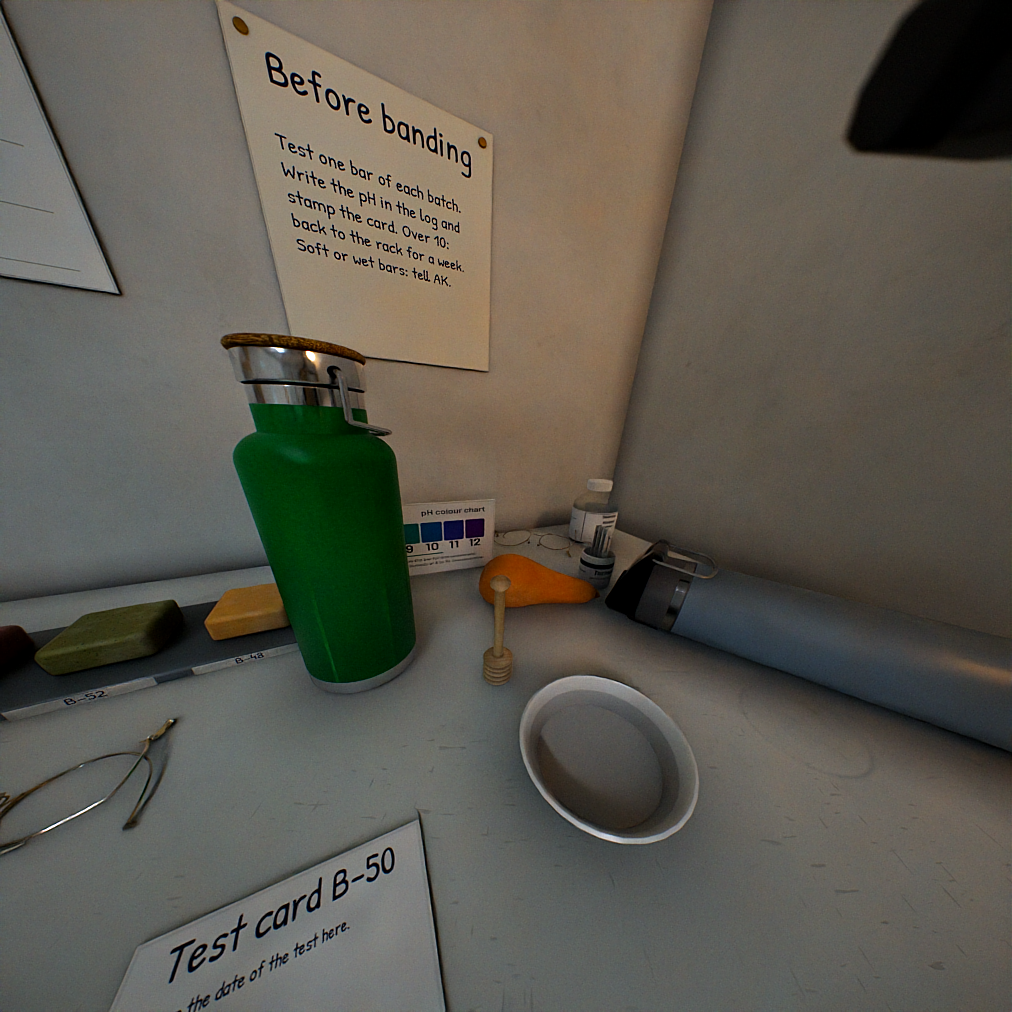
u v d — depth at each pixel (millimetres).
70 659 194
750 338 369
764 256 345
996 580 252
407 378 366
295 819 137
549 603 313
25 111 200
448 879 121
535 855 129
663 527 516
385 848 128
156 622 221
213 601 283
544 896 118
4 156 203
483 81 291
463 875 122
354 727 180
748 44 327
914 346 268
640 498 547
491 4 273
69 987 96
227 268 268
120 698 192
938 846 136
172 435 296
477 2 269
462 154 303
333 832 134
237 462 137
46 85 201
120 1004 92
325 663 186
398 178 290
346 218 285
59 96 205
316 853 127
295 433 137
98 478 286
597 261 409
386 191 290
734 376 390
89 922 108
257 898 114
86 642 197
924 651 176
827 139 291
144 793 142
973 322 242
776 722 193
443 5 261
